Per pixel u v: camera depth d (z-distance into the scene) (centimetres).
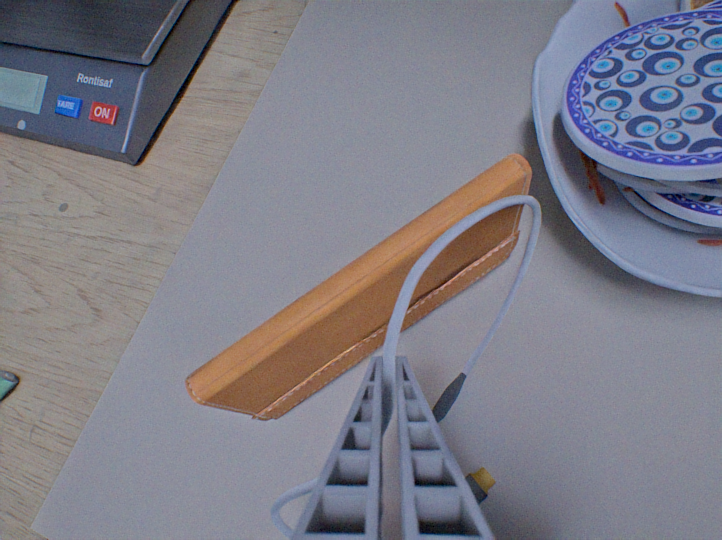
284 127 36.8
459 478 9.2
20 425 31.9
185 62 39.8
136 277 34.6
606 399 25.0
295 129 36.5
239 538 26.2
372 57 37.7
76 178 39.7
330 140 35.4
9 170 41.7
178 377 30.7
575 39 27.4
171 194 36.9
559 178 23.8
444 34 37.0
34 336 34.4
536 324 27.2
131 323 33.2
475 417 26.0
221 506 27.1
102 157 40.0
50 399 32.2
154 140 39.5
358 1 40.4
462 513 8.7
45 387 32.6
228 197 35.4
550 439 24.9
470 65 35.3
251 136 37.2
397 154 33.7
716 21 21.0
